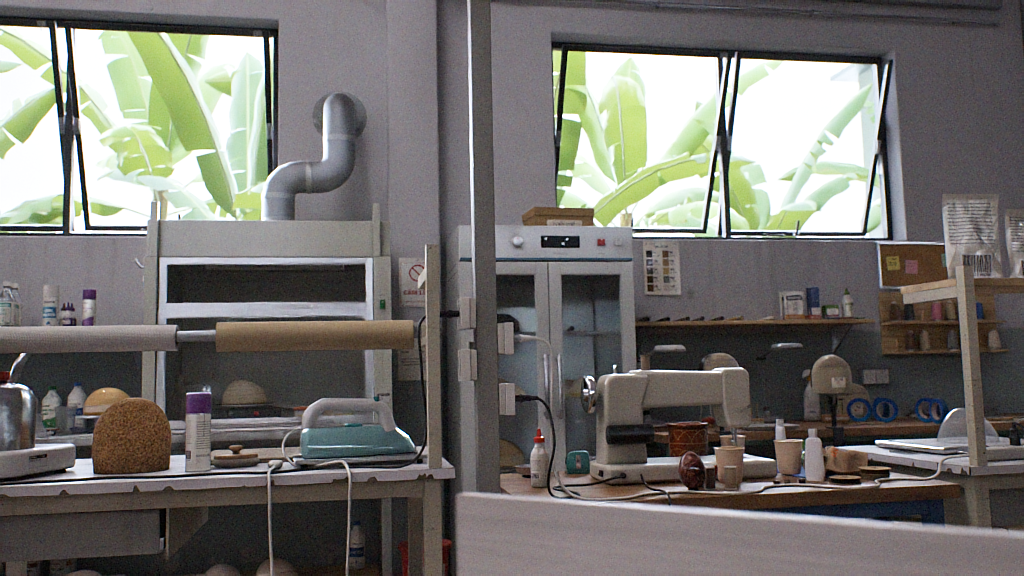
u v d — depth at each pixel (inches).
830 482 89.78
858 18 197.96
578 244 157.75
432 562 78.08
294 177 160.68
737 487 87.95
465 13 181.69
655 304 182.78
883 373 188.85
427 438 79.39
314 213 172.18
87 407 144.75
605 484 92.65
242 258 146.29
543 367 154.56
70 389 161.18
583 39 188.65
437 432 78.70
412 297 168.92
